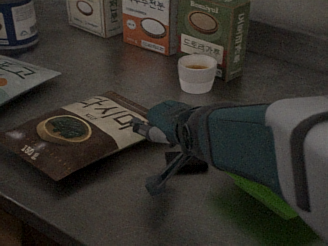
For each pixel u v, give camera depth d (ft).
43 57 3.830
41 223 2.547
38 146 2.796
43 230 2.573
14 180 2.736
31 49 3.930
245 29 3.419
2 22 3.804
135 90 3.468
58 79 3.576
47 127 2.883
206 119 1.696
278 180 1.146
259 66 3.744
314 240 2.416
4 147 2.962
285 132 1.082
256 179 1.344
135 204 2.598
